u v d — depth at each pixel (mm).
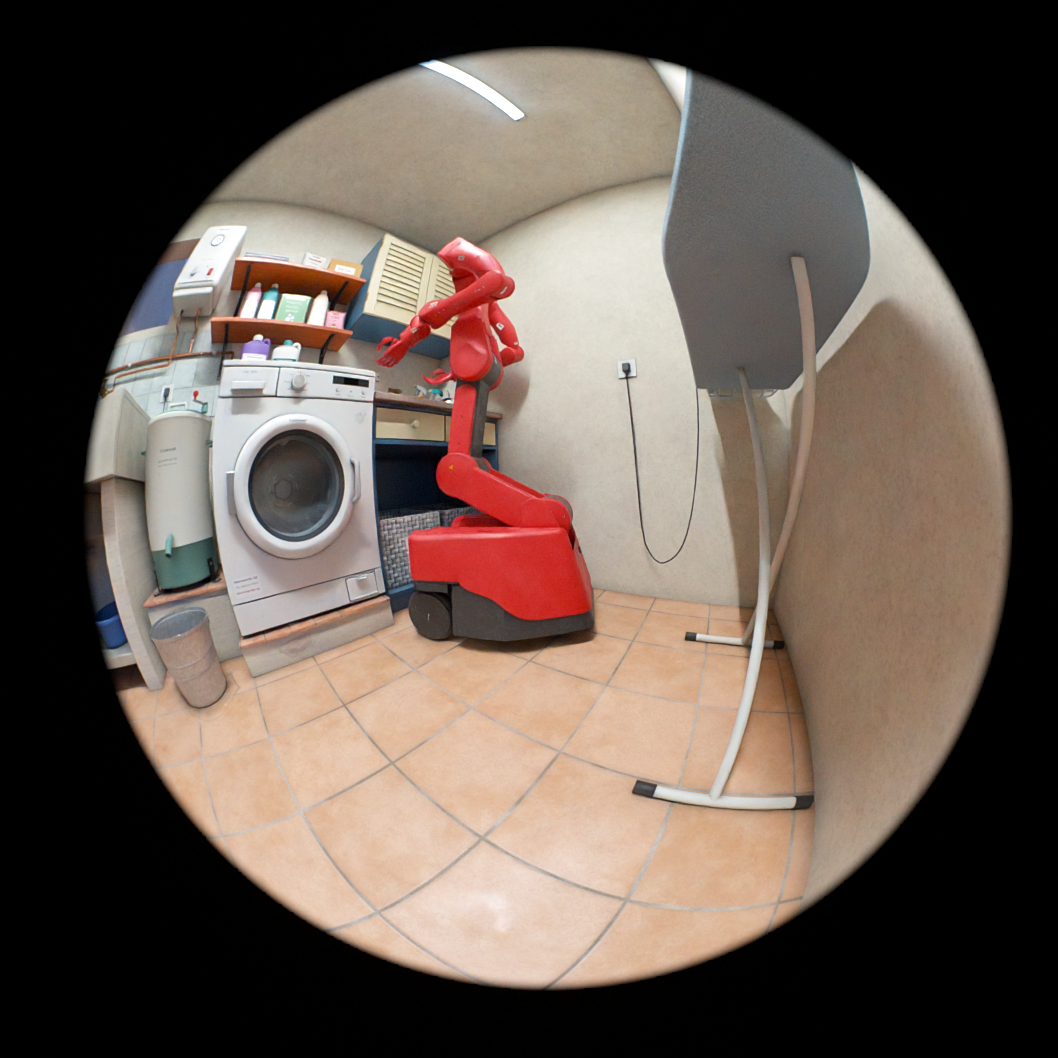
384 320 1111
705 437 1025
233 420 443
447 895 124
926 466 120
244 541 513
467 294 748
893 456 203
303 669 598
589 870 190
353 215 813
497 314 1142
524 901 133
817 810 130
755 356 524
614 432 1230
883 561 234
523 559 845
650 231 916
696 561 1109
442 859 194
